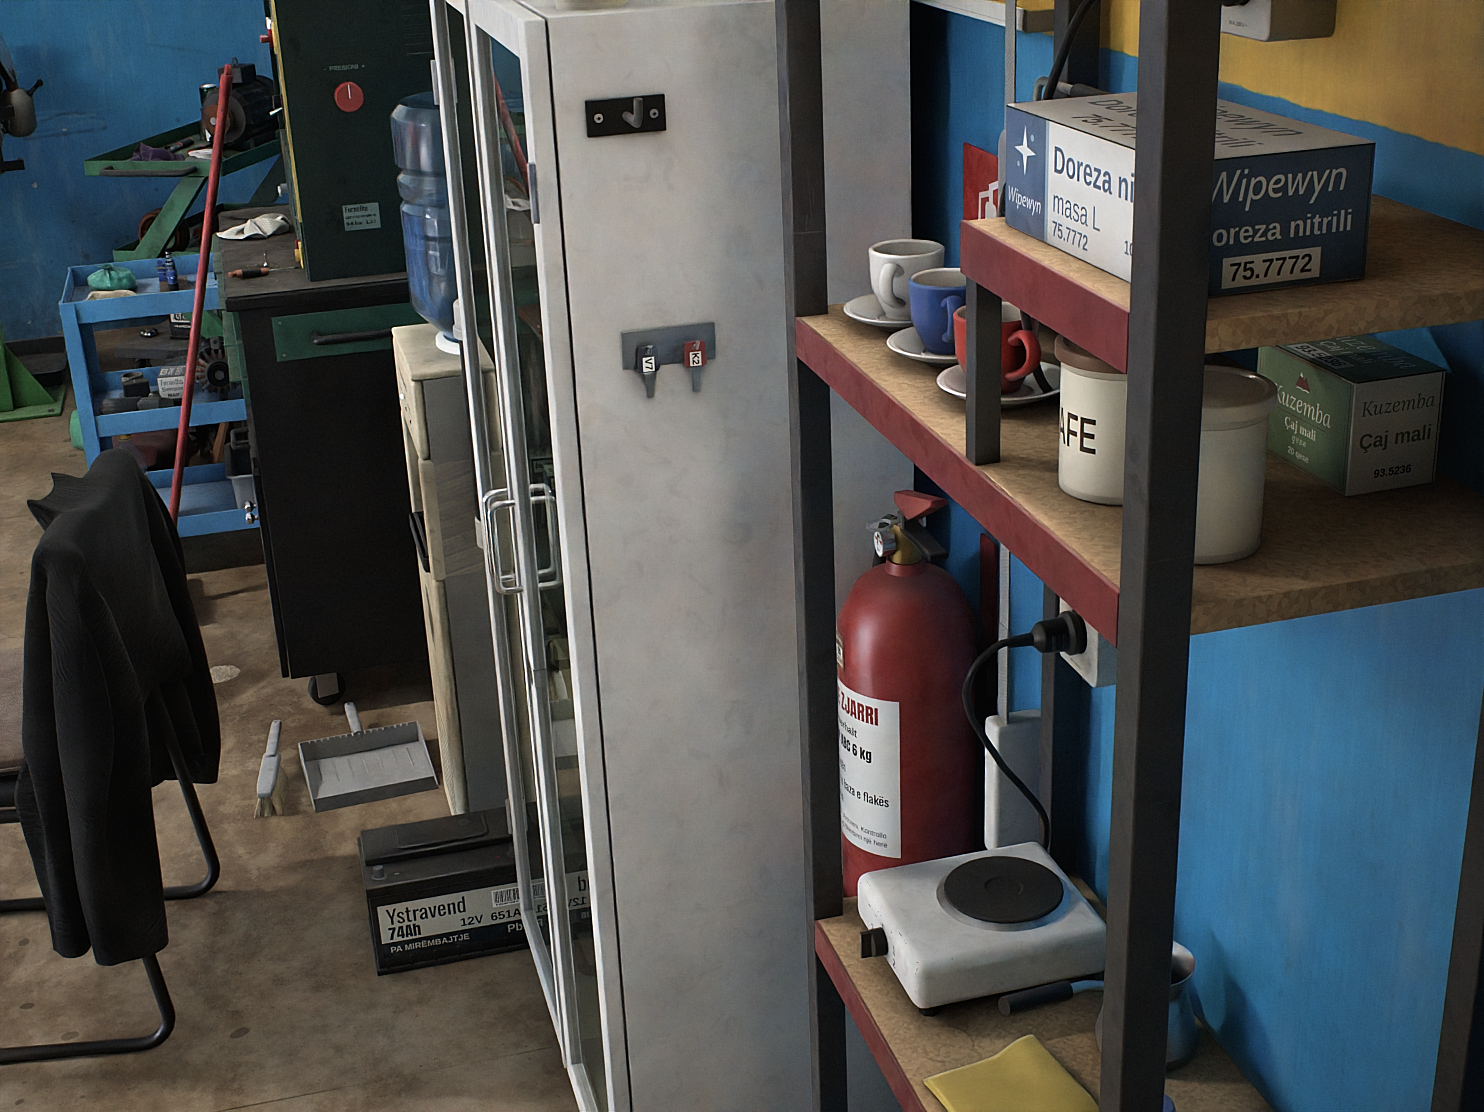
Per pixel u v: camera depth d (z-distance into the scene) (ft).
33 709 8.951
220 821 11.998
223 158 19.941
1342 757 4.558
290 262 12.885
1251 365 4.725
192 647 10.658
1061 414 3.886
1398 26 3.930
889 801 6.692
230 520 15.651
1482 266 3.439
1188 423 3.239
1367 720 4.426
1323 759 4.647
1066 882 5.789
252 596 15.347
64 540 8.870
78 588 8.841
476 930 10.427
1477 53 3.691
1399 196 4.013
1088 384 3.776
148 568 9.832
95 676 8.830
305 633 13.027
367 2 11.812
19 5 21.721
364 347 12.415
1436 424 3.837
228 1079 9.572
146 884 9.324
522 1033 9.835
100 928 9.262
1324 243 3.337
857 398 4.809
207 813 12.099
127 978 10.431
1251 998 5.196
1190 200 3.088
